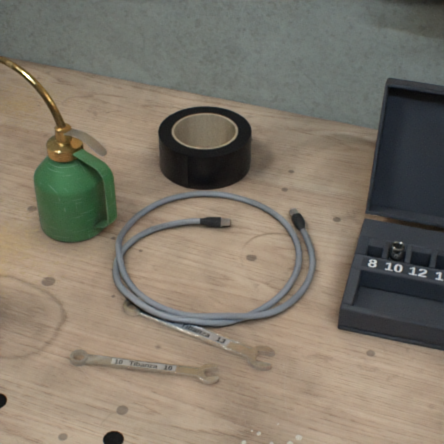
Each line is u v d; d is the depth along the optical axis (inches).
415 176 37.66
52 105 35.86
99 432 30.35
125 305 35.00
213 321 34.21
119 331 34.19
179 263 37.38
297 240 38.18
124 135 45.17
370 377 32.44
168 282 36.43
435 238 36.97
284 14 43.92
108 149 44.14
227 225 39.09
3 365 32.73
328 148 44.37
